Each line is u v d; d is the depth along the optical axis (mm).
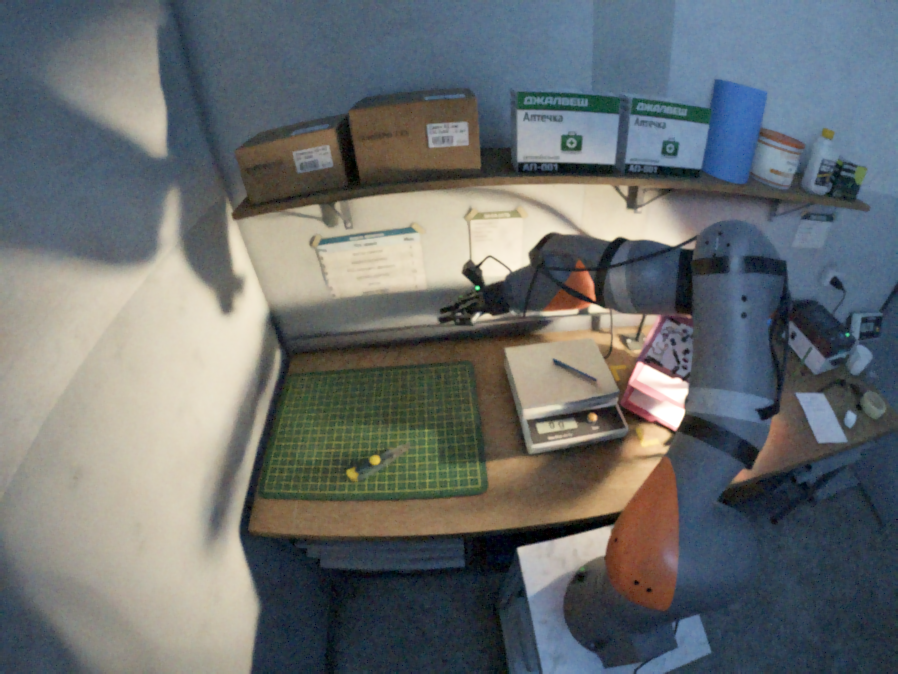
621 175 713
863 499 1293
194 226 800
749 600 1167
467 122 654
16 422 328
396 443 1029
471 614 1397
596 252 655
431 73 767
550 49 715
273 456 1023
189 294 784
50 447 380
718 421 404
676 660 550
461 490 912
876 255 1012
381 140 681
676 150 673
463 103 628
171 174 694
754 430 377
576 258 749
